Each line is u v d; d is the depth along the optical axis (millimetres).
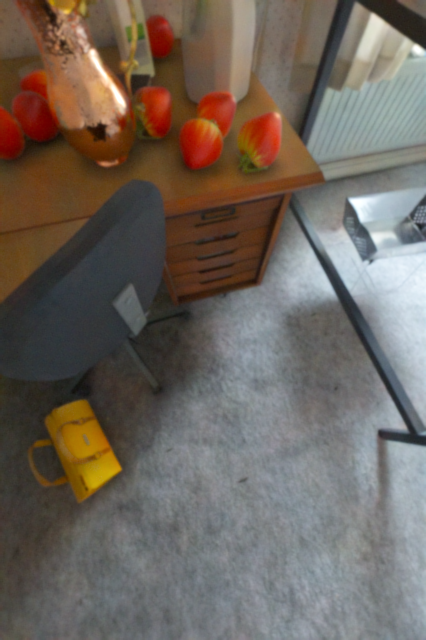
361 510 843
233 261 853
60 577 774
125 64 427
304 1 822
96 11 726
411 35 518
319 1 753
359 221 934
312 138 1179
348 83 961
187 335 1119
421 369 1049
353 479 881
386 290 1216
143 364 940
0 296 393
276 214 669
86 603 749
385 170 1603
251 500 857
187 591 759
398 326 1134
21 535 819
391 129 1252
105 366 1060
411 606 743
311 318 1153
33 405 994
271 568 781
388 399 997
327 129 1158
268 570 779
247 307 1179
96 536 817
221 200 507
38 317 242
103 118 422
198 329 1132
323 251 1050
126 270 349
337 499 857
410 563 785
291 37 897
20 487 876
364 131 1221
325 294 1208
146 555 796
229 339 1110
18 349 250
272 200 617
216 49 512
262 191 516
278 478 884
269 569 780
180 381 1032
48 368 333
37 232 450
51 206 479
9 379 1038
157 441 936
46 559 793
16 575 777
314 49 848
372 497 859
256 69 955
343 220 1065
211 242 731
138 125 542
